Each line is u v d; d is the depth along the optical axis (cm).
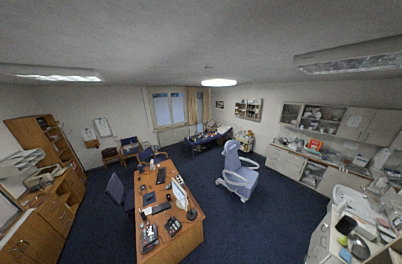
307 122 255.1
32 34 42.9
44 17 34.2
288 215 191.3
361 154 194.5
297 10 34.8
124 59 84.3
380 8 31.4
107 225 175.6
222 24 44.1
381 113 152.2
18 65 76.9
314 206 204.3
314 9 33.8
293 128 283.4
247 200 224.7
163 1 31.7
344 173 184.7
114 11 34.4
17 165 136.0
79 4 30.5
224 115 492.7
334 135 201.6
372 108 159.0
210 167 333.1
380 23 38.1
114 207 206.6
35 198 139.3
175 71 143.0
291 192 238.3
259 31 48.8
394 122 144.6
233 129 468.2
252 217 191.3
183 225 121.1
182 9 35.3
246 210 204.3
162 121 425.8
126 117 335.6
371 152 183.9
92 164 308.9
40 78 106.2
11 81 144.9
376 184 131.4
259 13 37.1
